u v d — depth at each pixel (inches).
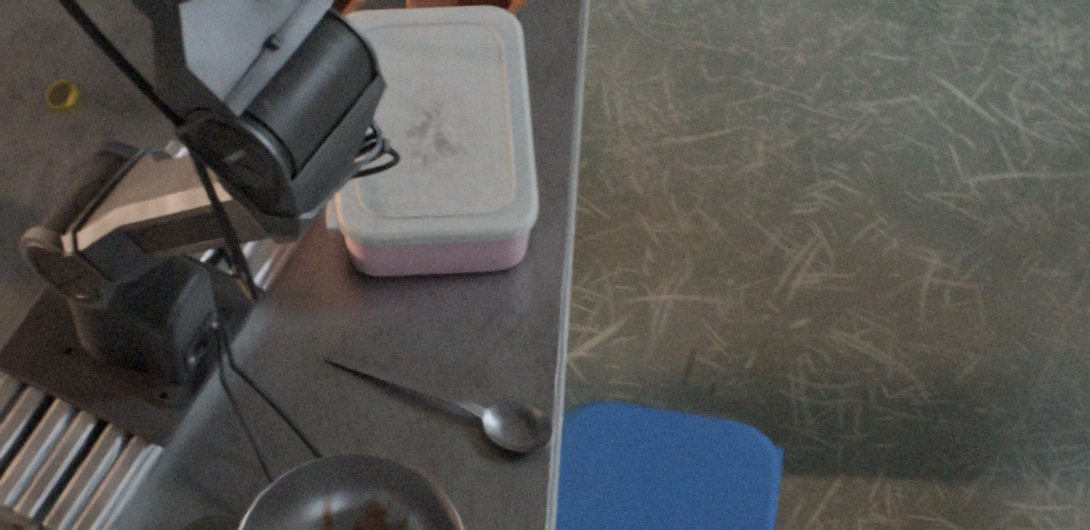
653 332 91.97
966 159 96.93
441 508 53.63
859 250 94.35
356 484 54.51
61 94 61.84
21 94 61.80
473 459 56.46
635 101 97.96
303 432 55.52
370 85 43.09
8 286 58.63
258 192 42.62
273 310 58.51
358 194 57.40
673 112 97.72
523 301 58.89
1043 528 87.95
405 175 57.79
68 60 62.45
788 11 100.80
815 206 95.42
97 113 61.55
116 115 61.54
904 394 90.85
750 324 92.32
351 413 57.02
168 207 47.32
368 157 44.47
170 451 56.30
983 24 100.77
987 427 90.19
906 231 94.91
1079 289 93.70
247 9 41.17
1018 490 88.77
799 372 91.22
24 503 54.13
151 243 49.05
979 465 89.29
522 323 58.54
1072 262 94.38
